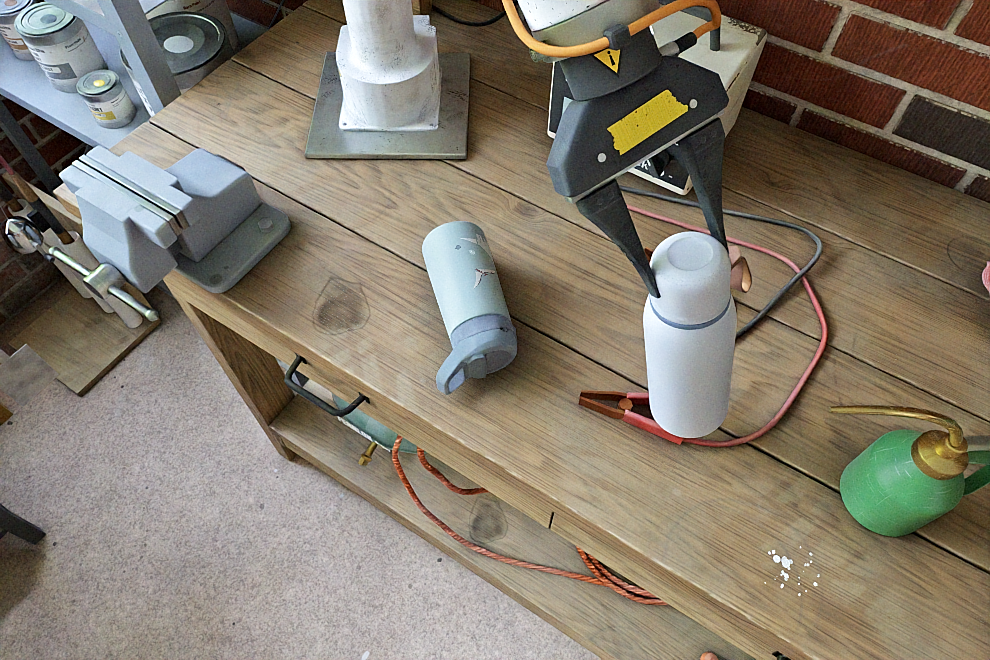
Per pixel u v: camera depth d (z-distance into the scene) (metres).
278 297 0.787
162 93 0.980
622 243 0.481
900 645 0.596
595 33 0.404
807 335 0.767
